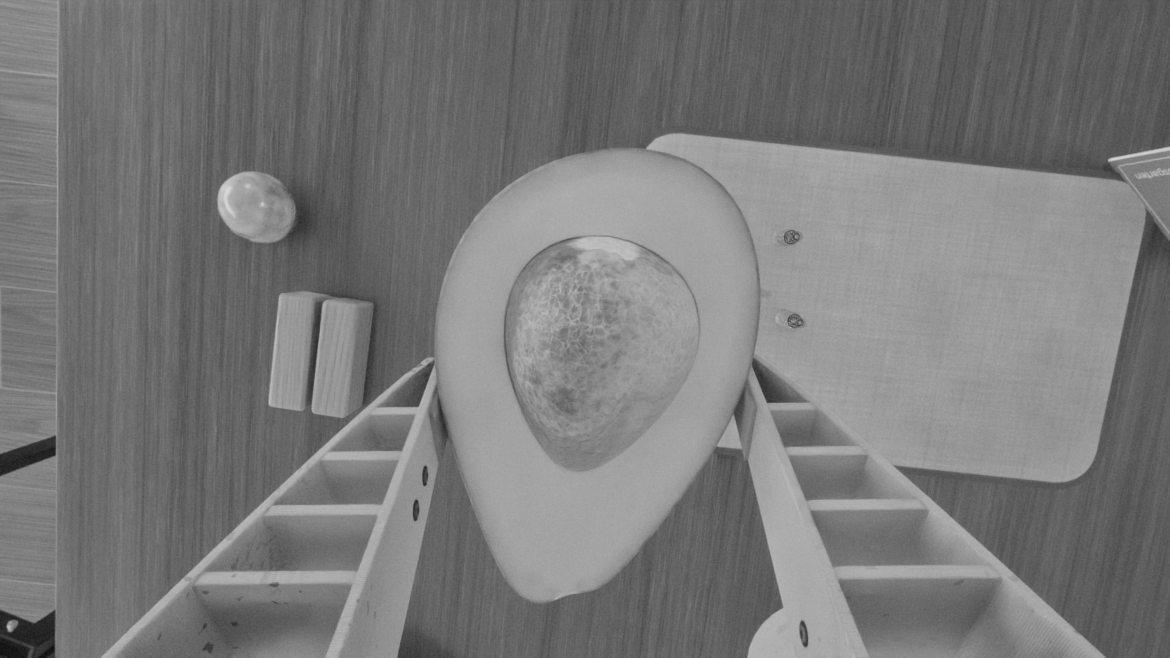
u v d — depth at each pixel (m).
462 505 0.443
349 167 0.415
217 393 0.435
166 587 0.453
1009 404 0.426
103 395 0.436
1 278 1.183
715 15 0.401
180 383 0.434
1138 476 0.434
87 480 0.444
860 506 0.119
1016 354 0.422
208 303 0.428
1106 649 0.449
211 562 0.110
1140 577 0.443
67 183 0.419
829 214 0.413
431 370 0.166
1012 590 0.104
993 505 0.438
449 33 0.404
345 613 0.101
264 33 0.406
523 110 0.410
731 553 0.444
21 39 1.130
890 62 0.403
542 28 0.403
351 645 0.099
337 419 0.436
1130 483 0.434
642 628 0.452
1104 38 0.400
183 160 0.416
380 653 0.113
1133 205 0.410
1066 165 0.409
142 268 0.425
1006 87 0.404
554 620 0.452
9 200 1.165
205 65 0.409
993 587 0.107
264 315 0.428
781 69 0.405
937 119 0.407
